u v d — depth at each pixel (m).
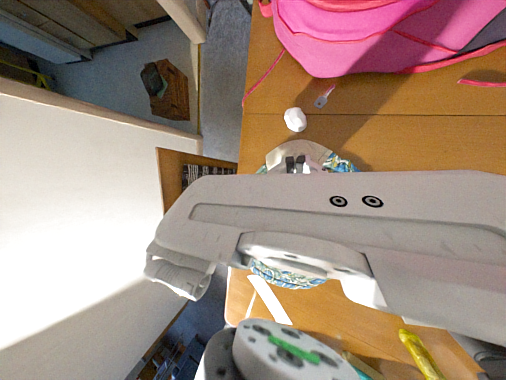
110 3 0.899
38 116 0.469
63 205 0.582
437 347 0.298
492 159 0.190
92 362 0.901
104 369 1.000
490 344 0.186
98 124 0.608
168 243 0.063
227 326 1.251
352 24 0.156
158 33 1.098
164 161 0.323
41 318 0.620
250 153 0.333
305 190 0.069
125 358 1.158
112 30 1.053
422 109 0.202
